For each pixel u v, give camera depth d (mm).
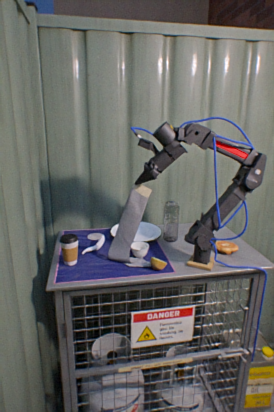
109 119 1242
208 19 3442
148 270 972
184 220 1454
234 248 1081
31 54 1091
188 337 1060
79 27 1111
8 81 744
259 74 1303
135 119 1262
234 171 1448
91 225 1394
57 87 1167
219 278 1009
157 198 1392
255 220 1532
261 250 1621
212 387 1531
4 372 663
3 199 661
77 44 1154
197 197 1453
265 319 1759
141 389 1293
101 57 1164
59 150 1243
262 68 1297
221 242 1134
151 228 1276
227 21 2998
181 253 1098
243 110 1362
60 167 1265
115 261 1031
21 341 769
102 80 1191
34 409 954
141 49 1182
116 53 1170
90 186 1337
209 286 1526
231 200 930
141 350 1652
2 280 627
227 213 943
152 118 1275
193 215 1469
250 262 1032
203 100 1314
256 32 1237
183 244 1176
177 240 1215
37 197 1133
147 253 1095
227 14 2992
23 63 984
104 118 1237
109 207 1361
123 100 1250
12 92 833
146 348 1655
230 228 1544
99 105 1218
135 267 991
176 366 1460
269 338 1845
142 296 1543
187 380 1380
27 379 820
